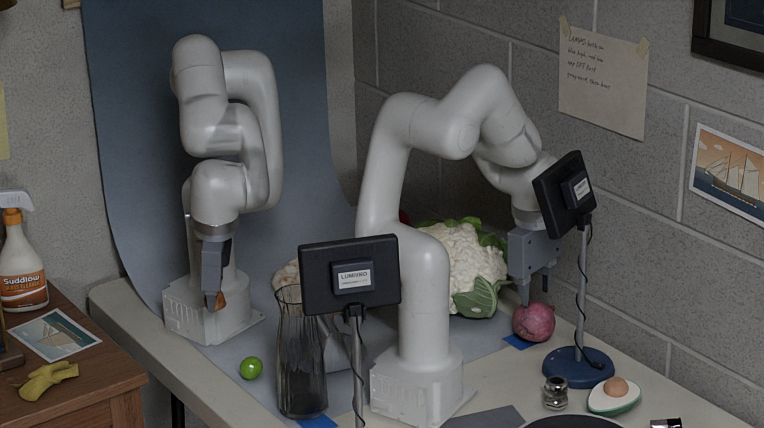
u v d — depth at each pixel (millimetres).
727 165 1971
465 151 1980
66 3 2326
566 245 2334
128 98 2452
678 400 2119
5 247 2304
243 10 2532
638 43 2061
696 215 2053
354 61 2750
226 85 2220
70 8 2359
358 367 1884
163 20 2442
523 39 2285
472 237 2342
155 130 2505
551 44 2229
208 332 2311
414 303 2034
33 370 2166
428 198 2655
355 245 1837
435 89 2538
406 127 2011
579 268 2125
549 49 2237
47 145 2420
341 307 1856
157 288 2490
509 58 2332
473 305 2327
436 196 2629
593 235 2267
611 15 2094
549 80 2257
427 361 2074
